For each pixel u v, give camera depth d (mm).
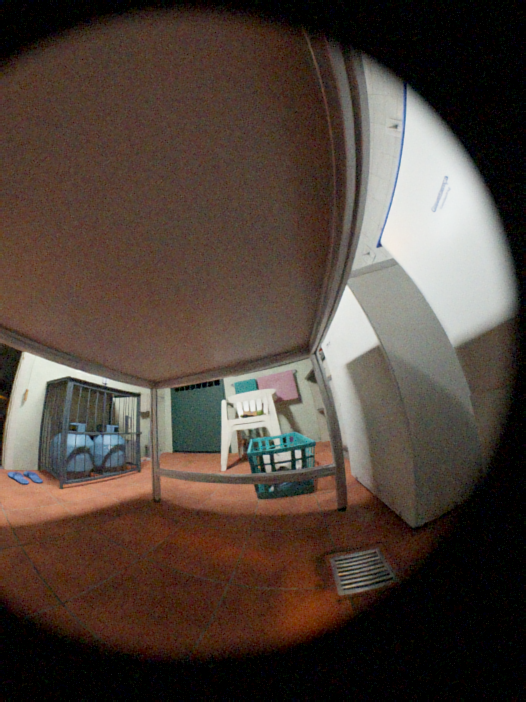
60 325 439
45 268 261
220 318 461
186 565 257
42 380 1221
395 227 208
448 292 117
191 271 313
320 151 114
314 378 1791
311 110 73
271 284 347
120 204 190
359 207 139
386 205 461
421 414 201
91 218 200
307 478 470
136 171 154
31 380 1127
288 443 1089
